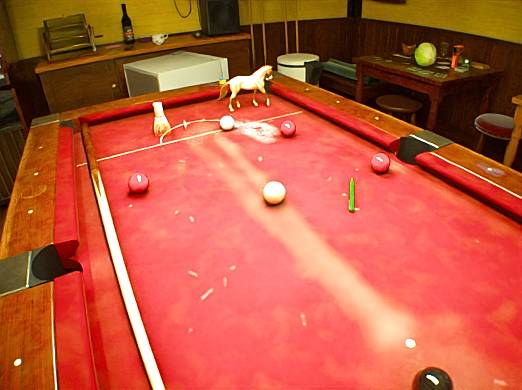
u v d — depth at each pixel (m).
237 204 0.771
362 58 2.460
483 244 0.614
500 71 2.152
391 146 0.941
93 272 0.598
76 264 0.633
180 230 0.698
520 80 2.187
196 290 0.559
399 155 0.982
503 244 0.609
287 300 0.534
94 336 0.480
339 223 0.697
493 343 0.435
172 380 0.422
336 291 0.544
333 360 0.440
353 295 0.535
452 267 0.571
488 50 2.339
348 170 0.884
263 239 0.664
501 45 2.225
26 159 0.937
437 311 0.495
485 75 2.079
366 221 0.698
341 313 0.506
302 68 2.636
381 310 0.506
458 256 0.593
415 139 0.944
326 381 0.415
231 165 0.933
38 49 2.311
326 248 0.634
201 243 0.661
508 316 0.470
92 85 2.198
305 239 0.659
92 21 2.411
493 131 1.988
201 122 1.228
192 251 0.642
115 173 0.923
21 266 0.549
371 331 0.475
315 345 0.462
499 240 0.620
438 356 0.430
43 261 0.597
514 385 0.376
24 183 0.812
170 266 0.609
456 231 0.653
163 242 0.667
